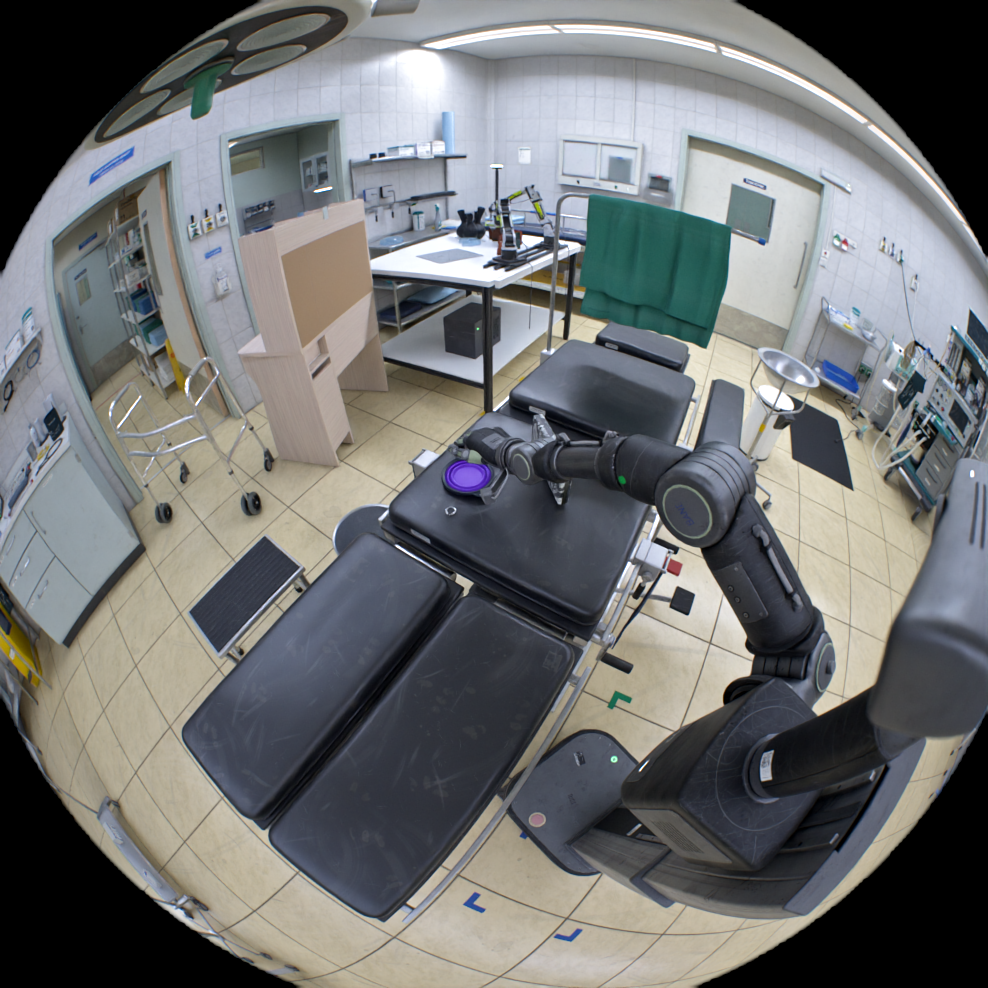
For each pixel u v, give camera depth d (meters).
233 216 1.712
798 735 0.183
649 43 1.333
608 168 2.908
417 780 0.458
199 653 1.312
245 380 2.442
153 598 1.461
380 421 2.431
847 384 2.581
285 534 1.804
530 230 3.323
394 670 0.627
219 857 0.653
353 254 1.818
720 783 0.220
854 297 2.310
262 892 0.593
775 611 0.316
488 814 0.997
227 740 0.454
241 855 0.707
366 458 2.191
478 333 2.408
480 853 0.889
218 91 0.300
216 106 0.985
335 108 1.756
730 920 0.453
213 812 0.815
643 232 0.944
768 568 0.322
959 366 1.158
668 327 1.134
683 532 0.376
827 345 2.810
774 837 0.164
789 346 3.094
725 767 0.229
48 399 0.960
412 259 2.231
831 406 2.802
